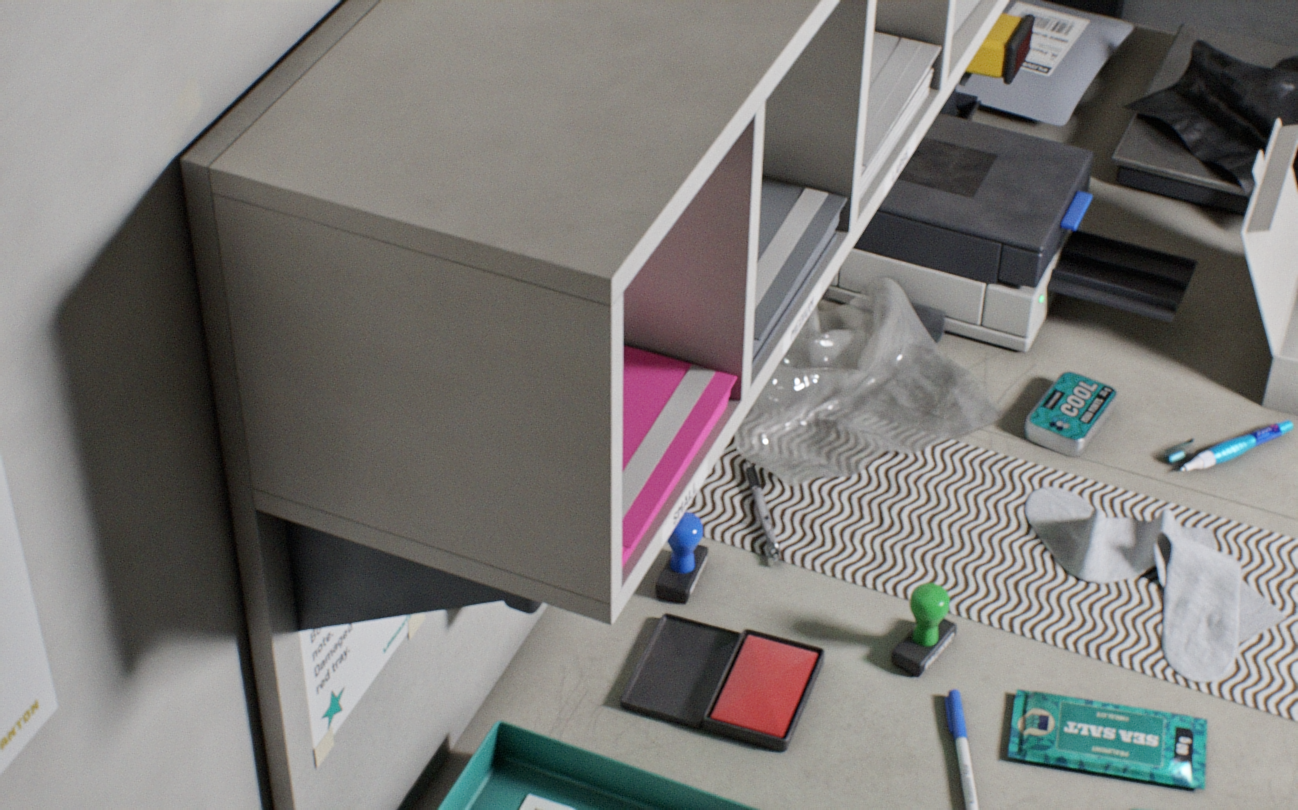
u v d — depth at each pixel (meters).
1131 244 2.312
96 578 1.335
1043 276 2.268
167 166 1.283
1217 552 2.053
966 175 2.291
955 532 2.098
